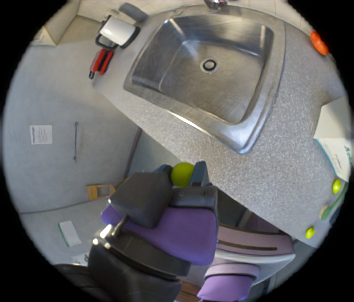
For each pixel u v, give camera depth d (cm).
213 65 37.2
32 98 24.1
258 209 17.2
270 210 15.5
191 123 25.4
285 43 9.5
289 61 11.0
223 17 17.9
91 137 103.3
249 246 17.3
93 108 89.6
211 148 23.5
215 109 38.7
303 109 11.4
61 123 64.6
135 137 164.5
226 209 102.5
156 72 46.6
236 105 34.5
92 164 119.7
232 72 33.8
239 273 9.5
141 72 41.3
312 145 10.3
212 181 23.4
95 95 84.1
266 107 16.5
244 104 32.9
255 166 18.4
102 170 139.4
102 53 46.1
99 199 153.6
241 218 79.2
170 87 48.9
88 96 78.3
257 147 18.3
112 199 5.4
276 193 15.3
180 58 45.4
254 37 19.3
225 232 26.0
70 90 58.9
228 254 16.7
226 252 17.7
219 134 22.2
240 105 33.7
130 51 41.3
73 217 88.3
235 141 20.5
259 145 18.0
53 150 63.9
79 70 55.9
